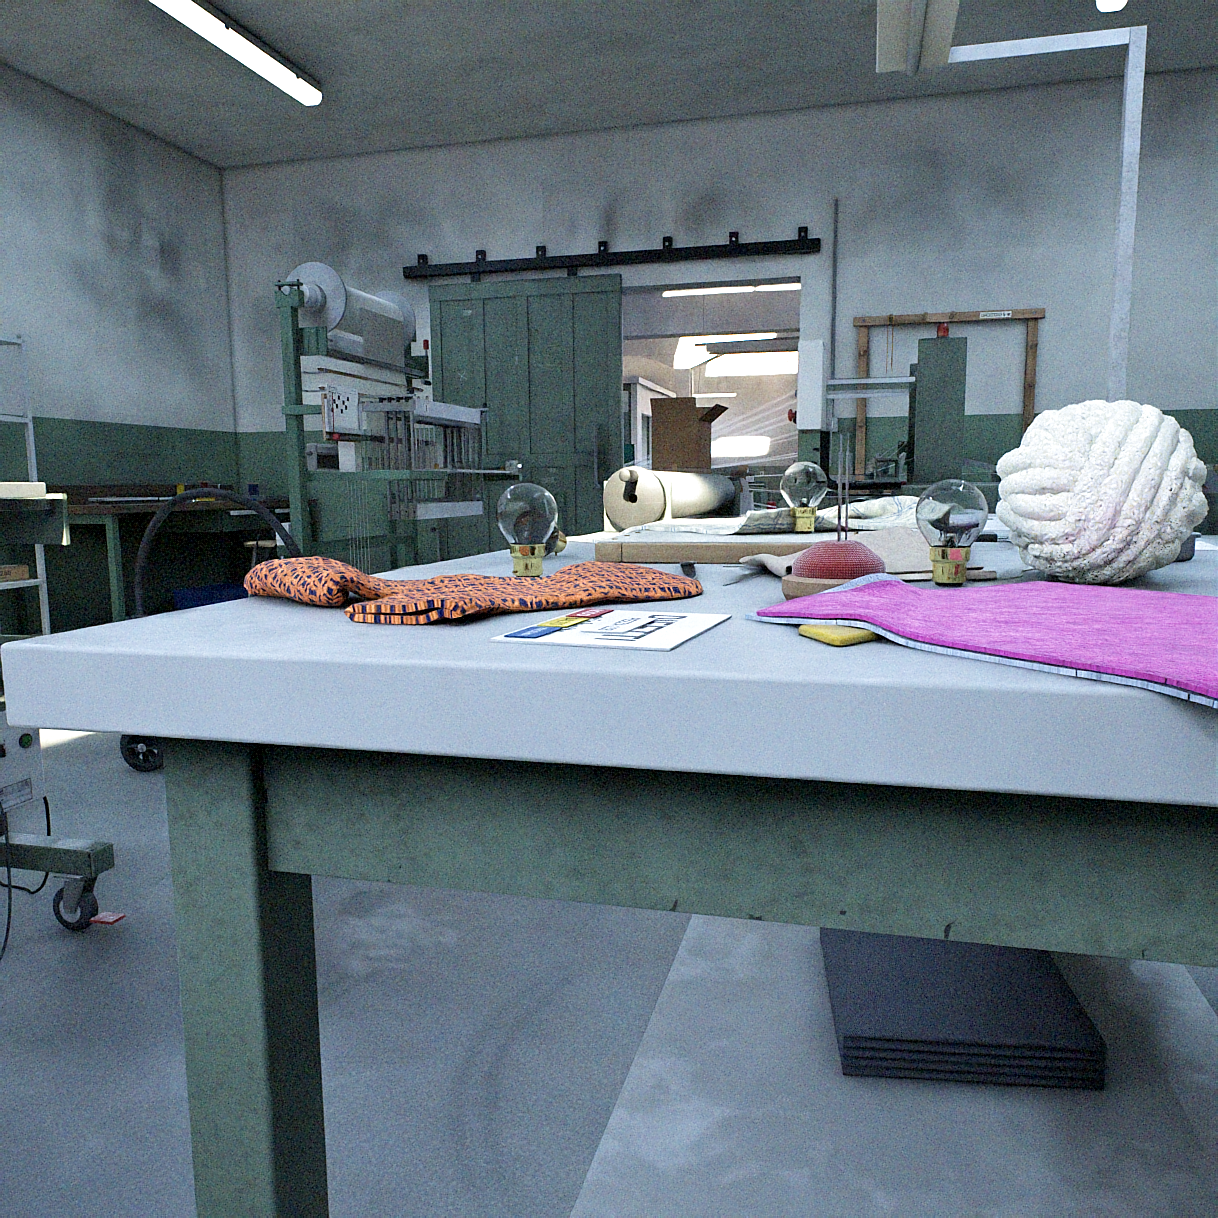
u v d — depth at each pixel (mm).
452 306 5956
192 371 6107
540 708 381
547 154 5786
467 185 5931
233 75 4901
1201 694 314
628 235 5729
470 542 6129
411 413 3706
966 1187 981
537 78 4967
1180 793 328
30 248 4912
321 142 5865
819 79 5007
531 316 5841
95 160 5307
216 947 485
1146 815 378
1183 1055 1203
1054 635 402
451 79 4970
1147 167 5025
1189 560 847
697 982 1389
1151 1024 1272
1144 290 5101
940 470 3367
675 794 425
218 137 5767
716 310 14241
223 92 5111
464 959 1914
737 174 5532
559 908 2141
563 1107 1457
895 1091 1137
